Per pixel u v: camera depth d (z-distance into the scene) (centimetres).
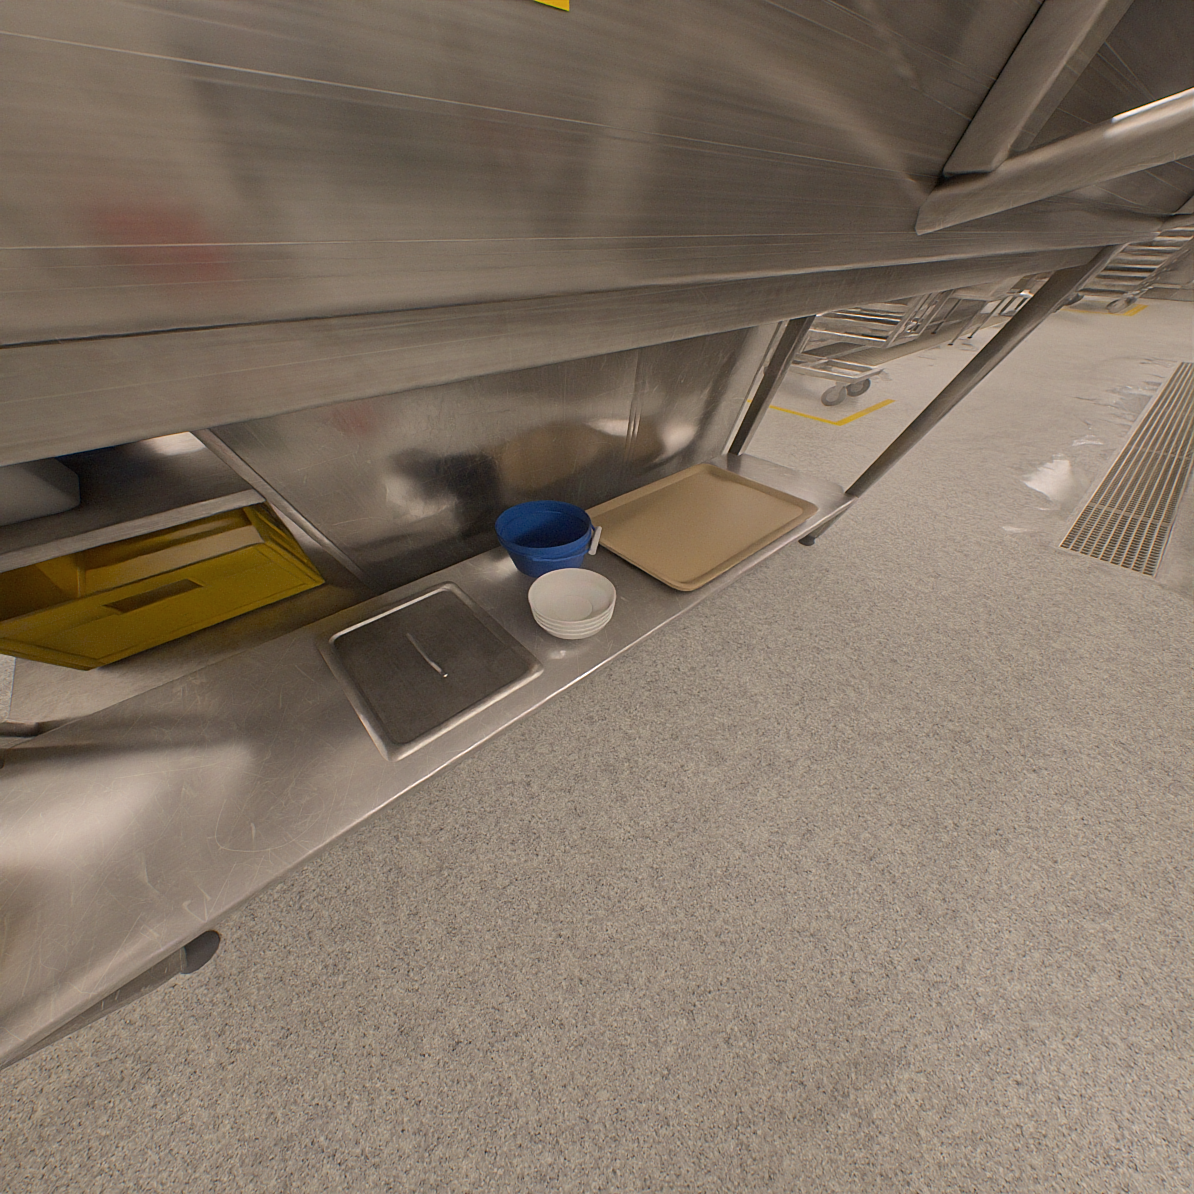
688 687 76.3
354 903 51.8
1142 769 65.2
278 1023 44.0
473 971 47.1
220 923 50.2
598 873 54.3
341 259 6.0
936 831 58.4
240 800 42.3
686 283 10.6
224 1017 44.3
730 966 47.6
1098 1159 37.9
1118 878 54.3
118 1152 37.8
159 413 7.8
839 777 64.0
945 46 9.6
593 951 48.5
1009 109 11.6
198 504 41.6
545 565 63.3
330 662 54.9
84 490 43.2
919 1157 37.9
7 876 37.3
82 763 45.1
